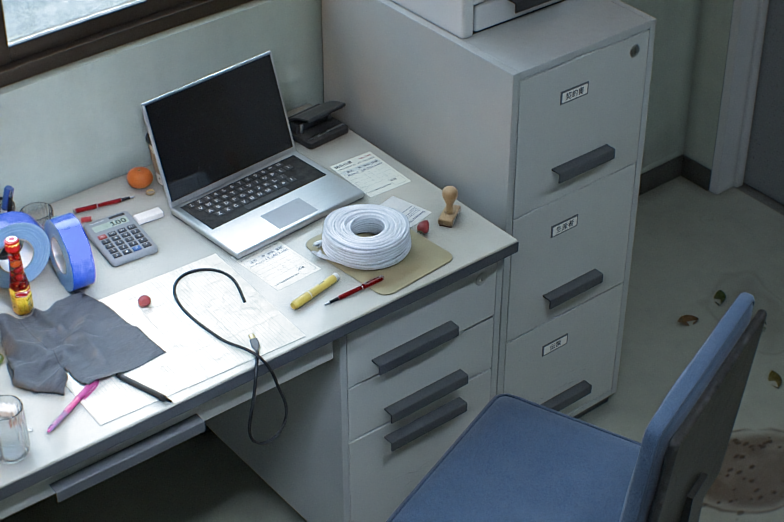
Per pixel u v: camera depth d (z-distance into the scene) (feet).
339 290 9.417
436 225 9.994
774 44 13.772
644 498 7.795
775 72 13.893
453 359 10.188
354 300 9.333
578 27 10.019
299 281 9.493
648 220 14.273
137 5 10.122
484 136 9.963
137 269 9.599
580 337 11.353
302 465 10.466
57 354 8.807
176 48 10.310
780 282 13.469
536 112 9.794
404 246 9.590
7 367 8.787
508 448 9.509
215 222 9.929
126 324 9.116
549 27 10.016
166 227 9.981
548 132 9.969
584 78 9.945
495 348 10.436
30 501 8.319
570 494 9.149
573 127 10.113
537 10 10.217
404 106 10.577
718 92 14.096
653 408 12.093
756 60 13.930
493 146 9.925
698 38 14.039
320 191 10.227
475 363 10.369
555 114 9.927
